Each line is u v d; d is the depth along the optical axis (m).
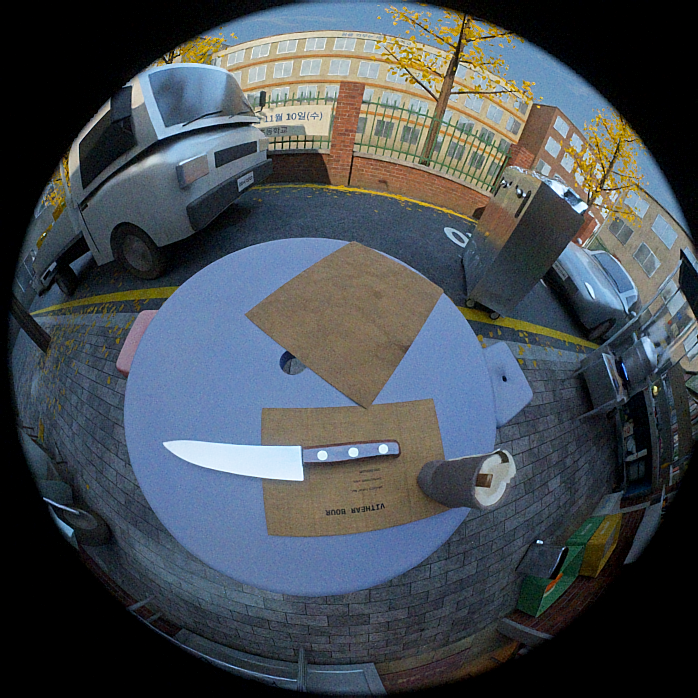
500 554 0.535
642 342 0.498
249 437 0.217
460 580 0.467
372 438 0.240
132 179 0.371
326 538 0.168
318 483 0.202
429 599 0.407
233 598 0.282
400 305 0.367
